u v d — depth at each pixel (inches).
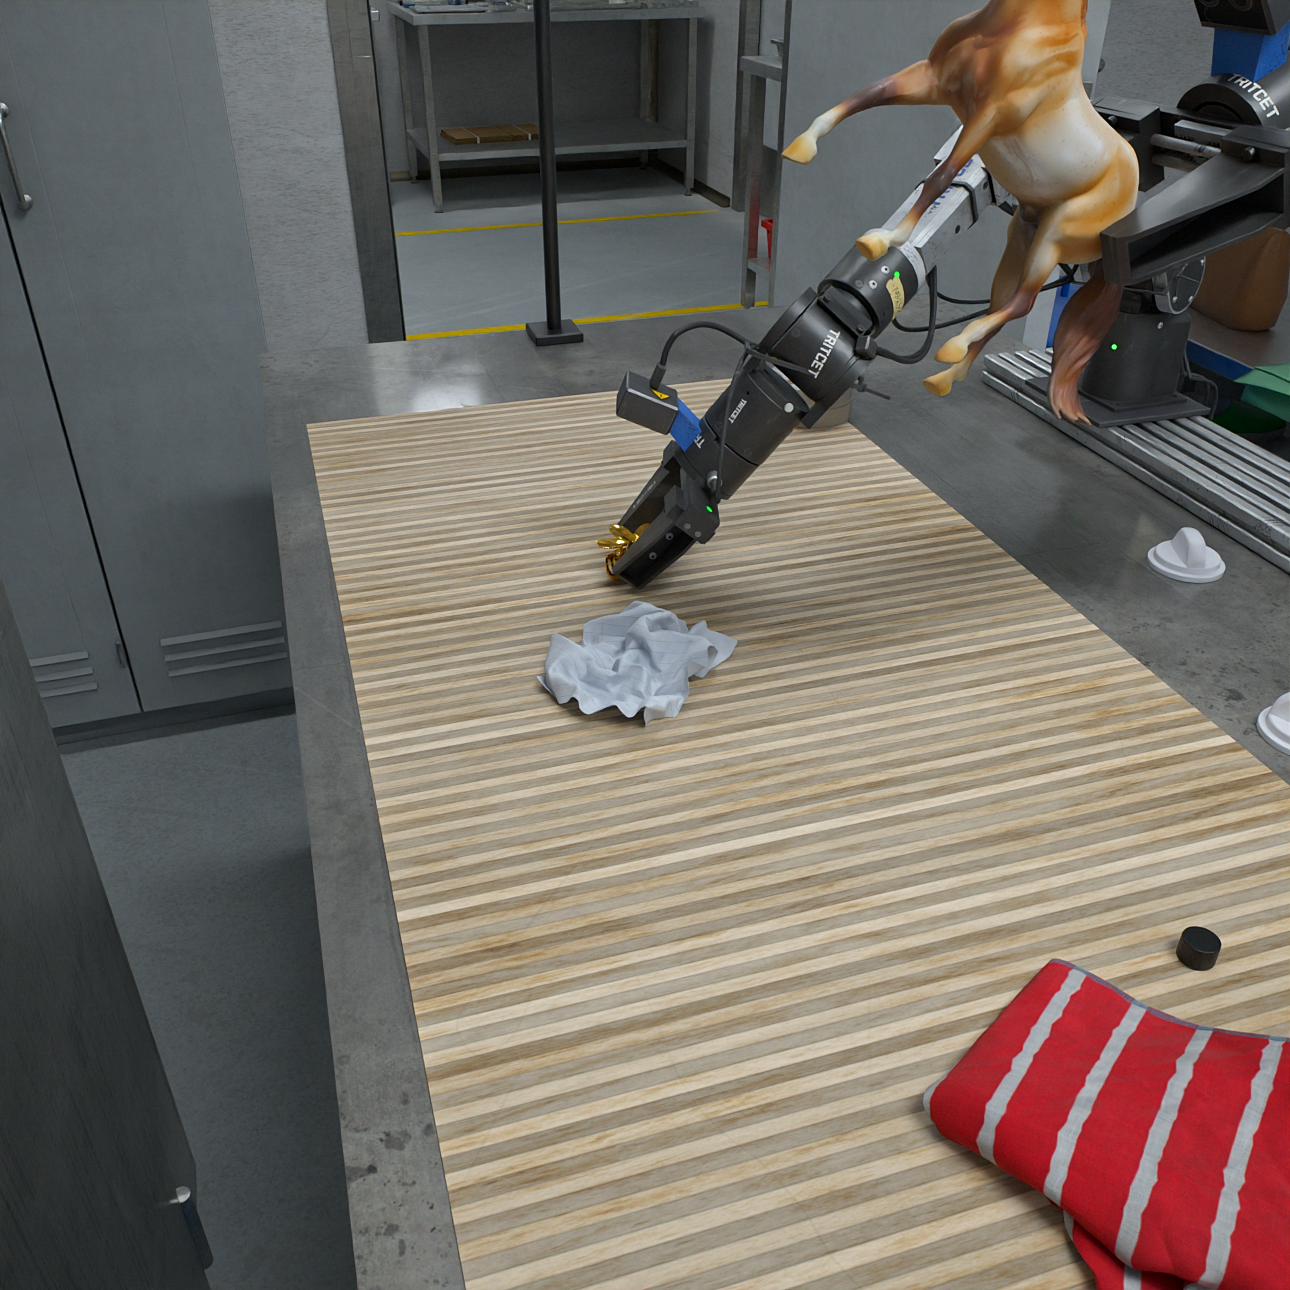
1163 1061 20.84
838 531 40.09
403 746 29.89
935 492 42.84
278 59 78.11
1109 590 36.81
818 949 24.16
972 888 25.66
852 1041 22.22
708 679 32.49
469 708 31.30
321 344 88.46
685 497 34.28
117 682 75.94
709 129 218.60
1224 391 111.53
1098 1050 21.21
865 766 29.25
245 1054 57.70
